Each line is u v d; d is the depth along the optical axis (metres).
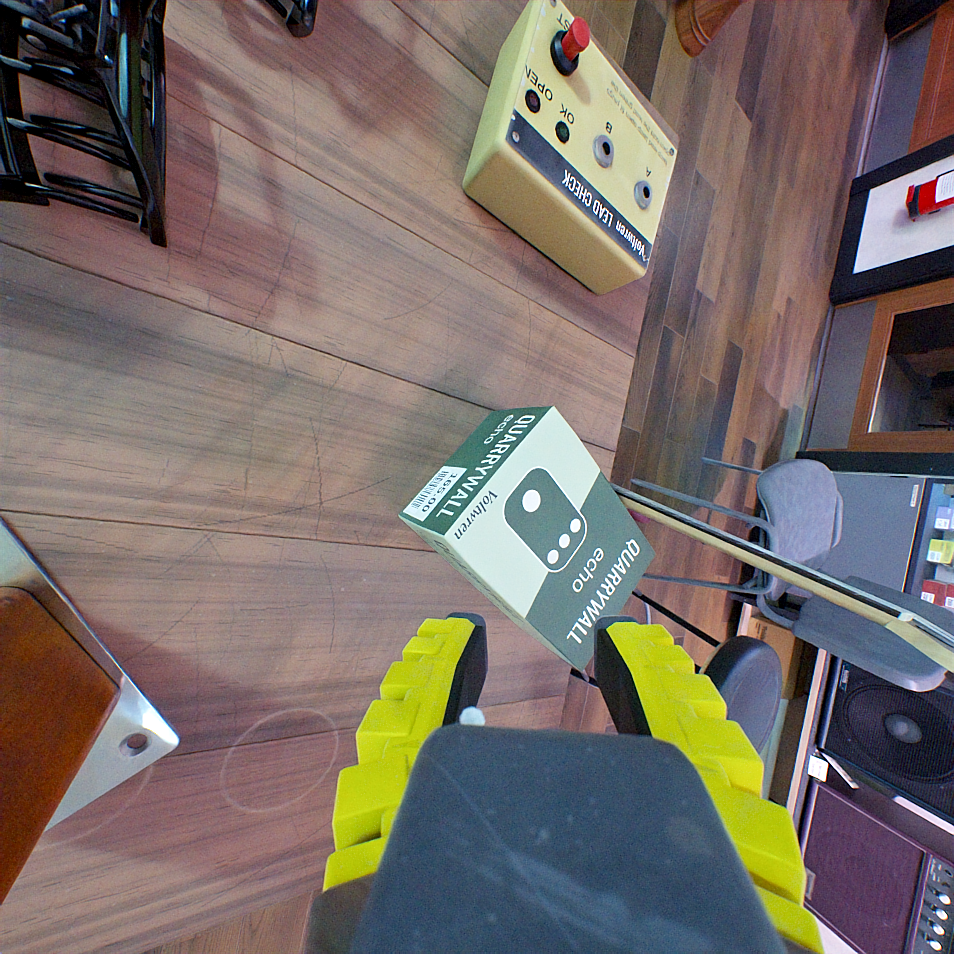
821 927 1.833
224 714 0.192
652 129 0.240
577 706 1.473
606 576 0.232
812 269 2.106
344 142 0.192
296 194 0.184
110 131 0.150
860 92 2.183
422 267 0.220
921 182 2.000
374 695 0.232
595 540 0.224
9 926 0.159
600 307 0.295
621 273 0.254
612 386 0.311
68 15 0.109
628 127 0.229
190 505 0.176
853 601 0.407
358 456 0.212
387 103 0.201
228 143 0.169
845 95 2.091
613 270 0.254
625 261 0.243
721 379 1.752
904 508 1.554
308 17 0.160
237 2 0.166
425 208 0.217
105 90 0.118
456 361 0.237
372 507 0.219
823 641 1.062
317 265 0.192
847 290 2.169
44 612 0.151
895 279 2.005
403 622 0.237
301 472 0.198
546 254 0.256
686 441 1.661
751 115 1.656
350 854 0.053
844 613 1.184
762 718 0.943
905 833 1.437
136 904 0.181
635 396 1.458
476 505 0.179
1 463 0.144
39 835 0.108
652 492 1.575
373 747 0.075
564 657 0.225
